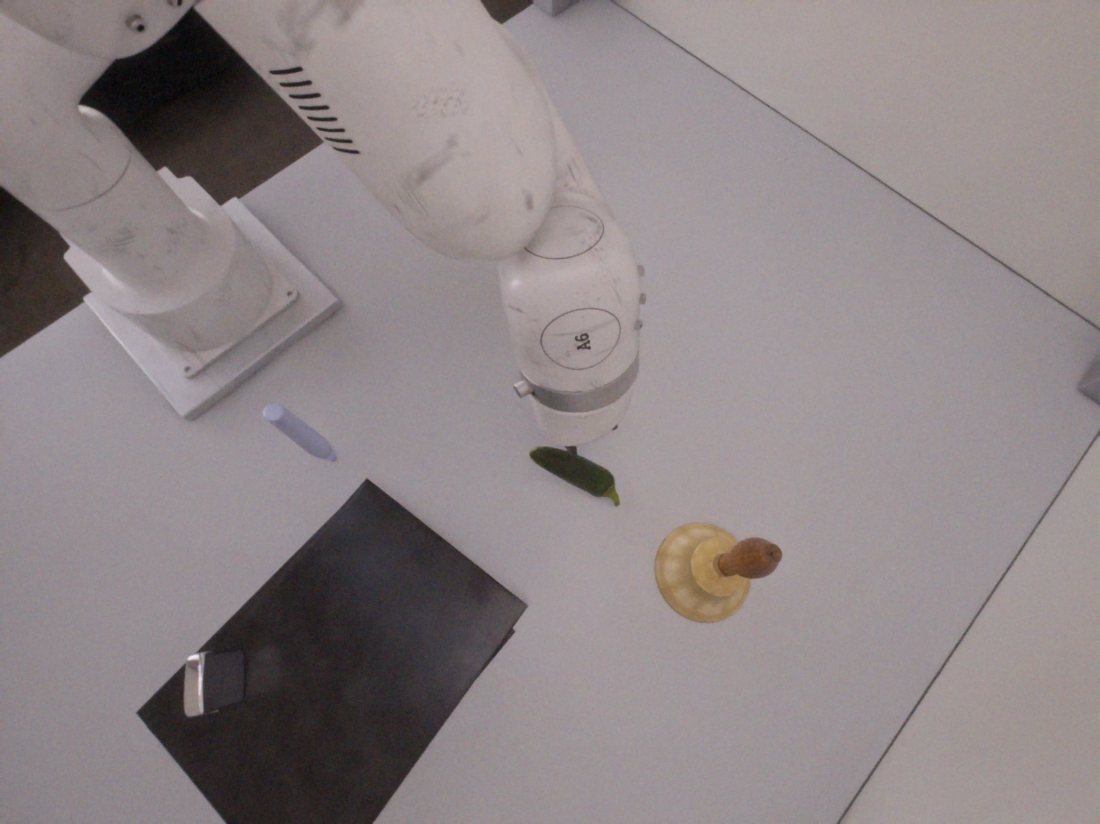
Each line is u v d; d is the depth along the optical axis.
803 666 0.459
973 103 0.521
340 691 0.414
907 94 0.556
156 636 0.458
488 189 0.216
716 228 0.610
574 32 0.711
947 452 0.526
